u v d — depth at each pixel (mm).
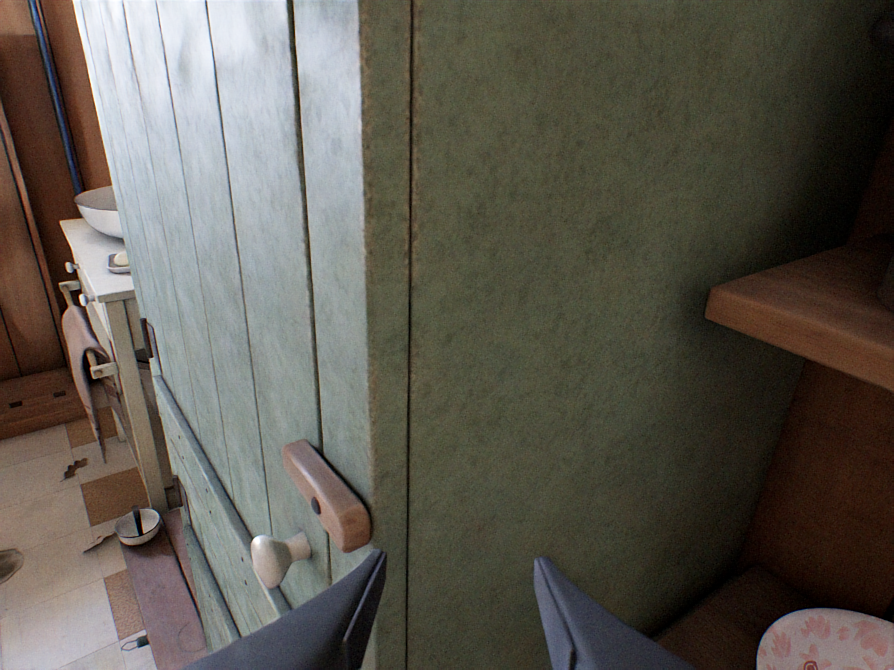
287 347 329
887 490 499
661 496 460
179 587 1417
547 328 305
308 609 136
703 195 339
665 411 411
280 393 360
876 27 309
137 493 1944
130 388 1485
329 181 238
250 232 336
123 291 1384
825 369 517
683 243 346
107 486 1969
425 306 253
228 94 312
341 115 217
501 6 219
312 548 380
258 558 368
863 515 519
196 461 622
